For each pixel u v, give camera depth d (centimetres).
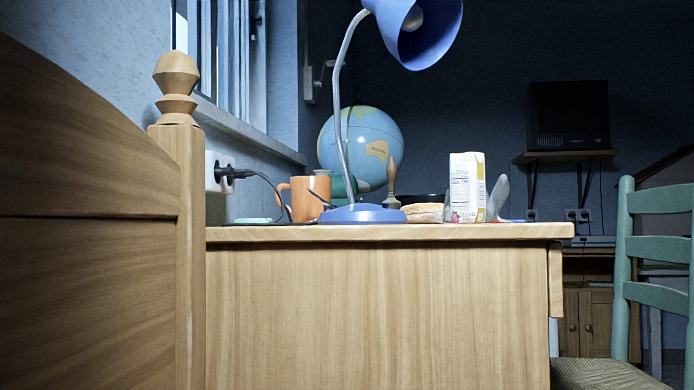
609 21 349.4
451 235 90.3
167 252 78.2
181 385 80.0
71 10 71.1
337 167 176.5
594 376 124.2
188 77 83.2
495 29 356.3
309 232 92.6
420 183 357.4
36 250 51.9
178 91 83.3
